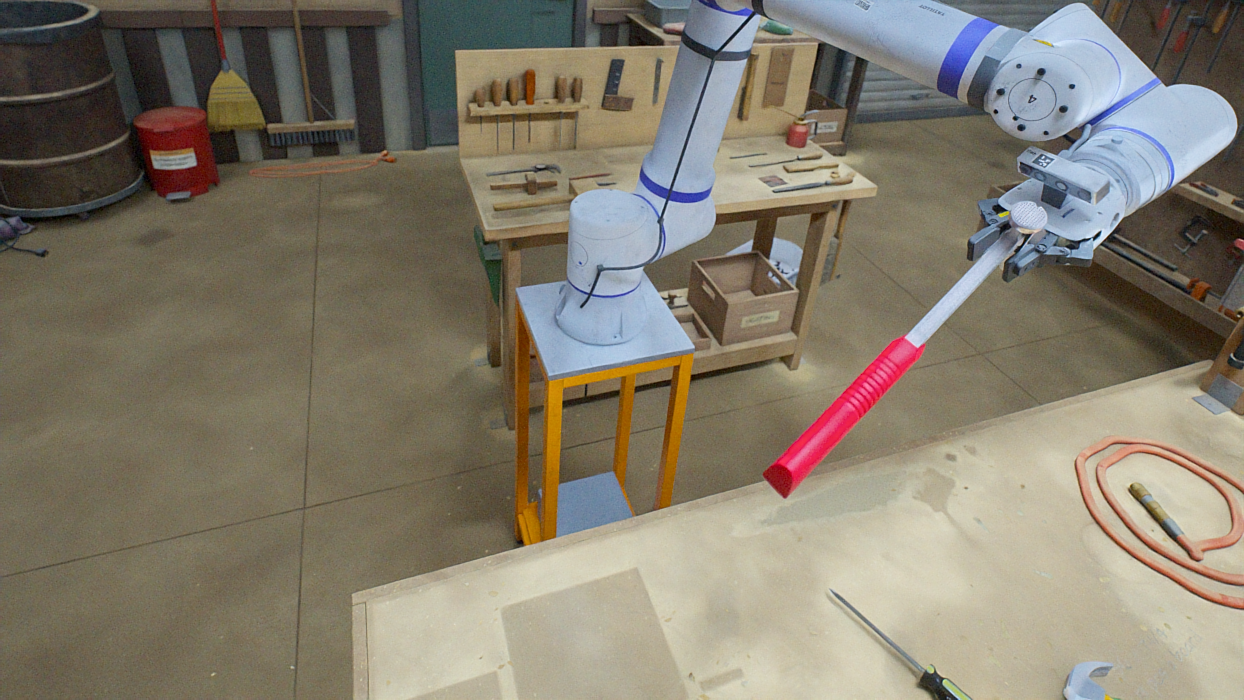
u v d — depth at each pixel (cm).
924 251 366.2
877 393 65.6
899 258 357.7
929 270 349.3
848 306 315.6
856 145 495.3
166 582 180.3
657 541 107.2
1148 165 78.2
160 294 285.3
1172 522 115.3
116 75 356.4
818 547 108.4
